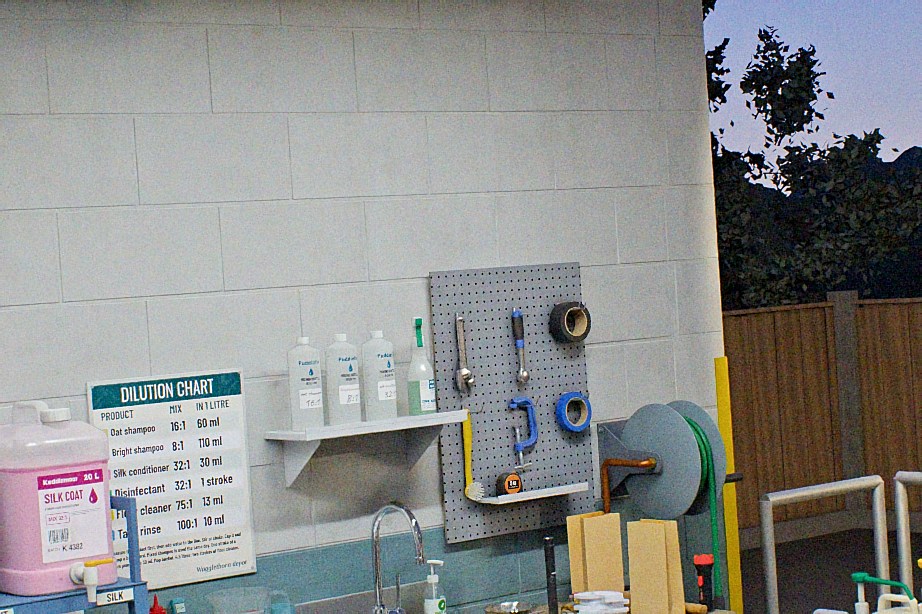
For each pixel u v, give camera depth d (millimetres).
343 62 5388
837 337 16865
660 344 6068
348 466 5363
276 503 5223
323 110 5345
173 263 5056
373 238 5433
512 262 5725
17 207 4802
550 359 5770
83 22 4924
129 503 4563
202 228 5110
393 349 5464
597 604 5452
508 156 5726
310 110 5320
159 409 5011
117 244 4962
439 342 5529
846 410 16883
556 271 5792
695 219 6170
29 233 4819
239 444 5150
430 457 5530
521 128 5758
